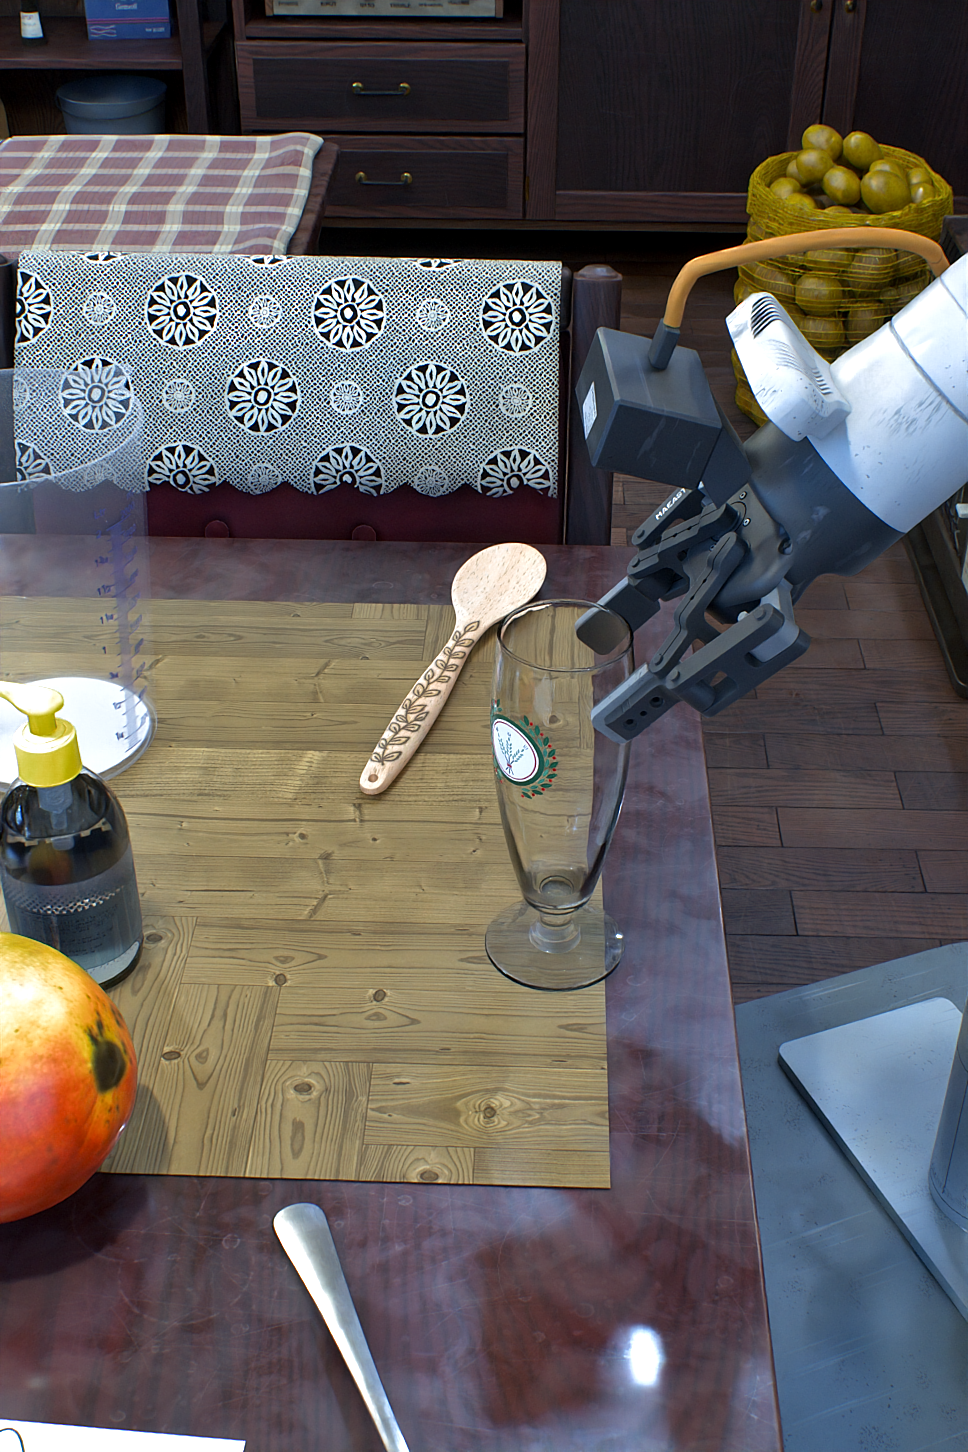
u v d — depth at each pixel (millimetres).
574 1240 749
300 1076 825
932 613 2380
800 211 2645
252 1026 852
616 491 2714
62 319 1254
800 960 1837
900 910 1903
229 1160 783
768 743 2160
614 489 2720
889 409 700
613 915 923
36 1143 696
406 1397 686
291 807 997
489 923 915
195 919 917
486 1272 735
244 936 906
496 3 3133
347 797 1005
